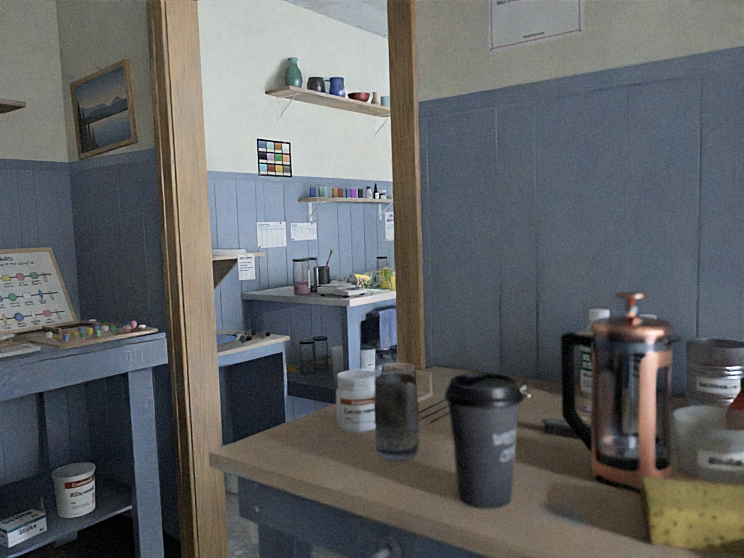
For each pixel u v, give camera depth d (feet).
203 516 7.411
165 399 7.517
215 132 10.313
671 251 3.982
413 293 5.124
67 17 8.054
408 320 5.199
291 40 11.651
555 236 4.430
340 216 12.919
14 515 6.365
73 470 6.803
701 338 3.758
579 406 3.901
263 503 3.239
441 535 2.460
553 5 4.281
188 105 7.083
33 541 6.182
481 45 4.636
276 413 10.028
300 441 3.437
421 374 4.264
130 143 7.381
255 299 10.603
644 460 2.630
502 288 4.715
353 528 2.873
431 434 3.479
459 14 4.721
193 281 7.204
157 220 7.281
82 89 7.937
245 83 10.795
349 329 9.538
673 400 3.960
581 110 4.241
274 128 11.368
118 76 7.433
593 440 2.794
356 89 13.222
